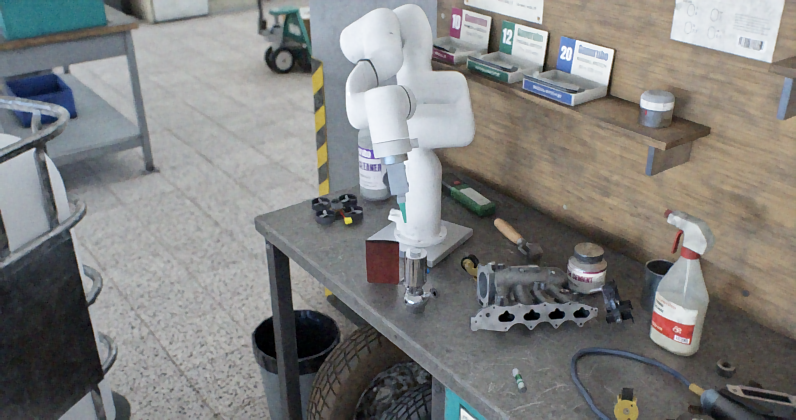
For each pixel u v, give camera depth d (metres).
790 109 1.258
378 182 2.019
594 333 1.524
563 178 1.873
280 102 5.463
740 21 1.395
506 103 1.961
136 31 7.306
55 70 6.227
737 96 1.444
